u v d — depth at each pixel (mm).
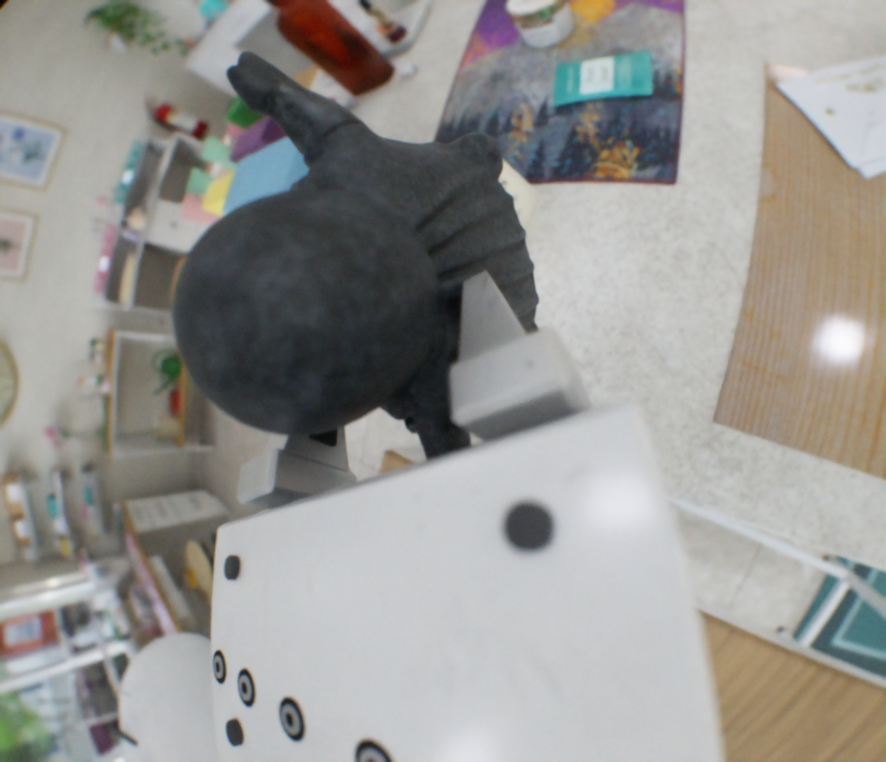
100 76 712
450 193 72
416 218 64
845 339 172
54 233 973
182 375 1939
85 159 940
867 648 605
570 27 225
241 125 432
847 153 145
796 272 184
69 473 1436
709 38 178
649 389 241
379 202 58
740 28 162
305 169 197
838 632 656
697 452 227
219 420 2141
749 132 184
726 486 218
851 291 166
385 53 338
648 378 241
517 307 103
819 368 182
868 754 158
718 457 221
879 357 160
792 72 151
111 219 1165
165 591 1187
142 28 714
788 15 134
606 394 255
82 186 1007
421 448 456
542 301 274
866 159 137
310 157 54
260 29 996
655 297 234
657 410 239
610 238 245
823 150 157
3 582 869
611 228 244
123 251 1423
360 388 53
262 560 58
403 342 57
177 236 1467
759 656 225
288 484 72
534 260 275
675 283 227
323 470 83
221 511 1993
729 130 191
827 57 131
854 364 170
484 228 86
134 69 867
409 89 332
